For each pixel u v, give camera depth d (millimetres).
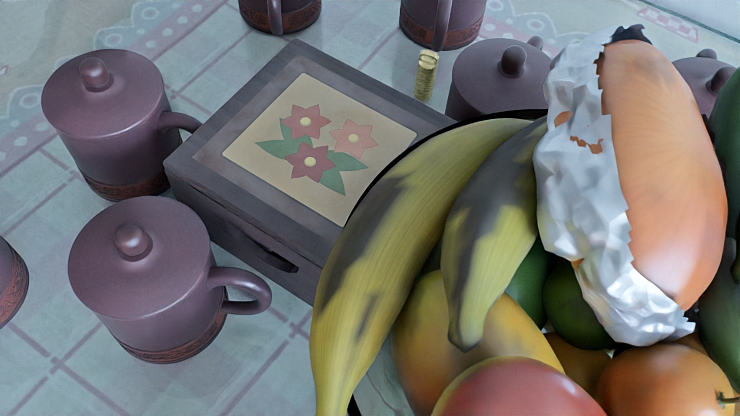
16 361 459
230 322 482
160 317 392
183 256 398
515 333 307
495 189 325
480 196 326
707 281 306
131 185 507
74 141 461
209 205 451
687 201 294
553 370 265
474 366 270
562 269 365
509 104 479
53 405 444
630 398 302
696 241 294
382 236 329
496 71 490
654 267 291
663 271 292
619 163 301
